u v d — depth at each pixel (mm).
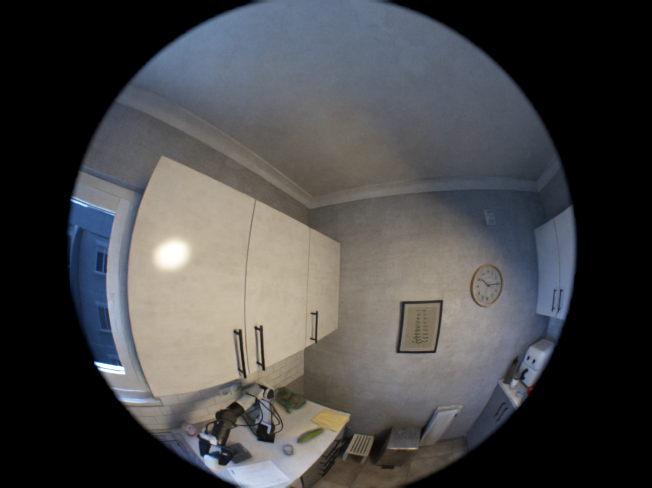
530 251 449
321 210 1466
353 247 1251
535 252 406
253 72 314
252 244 553
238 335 447
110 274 210
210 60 175
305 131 697
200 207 373
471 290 732
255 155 853
